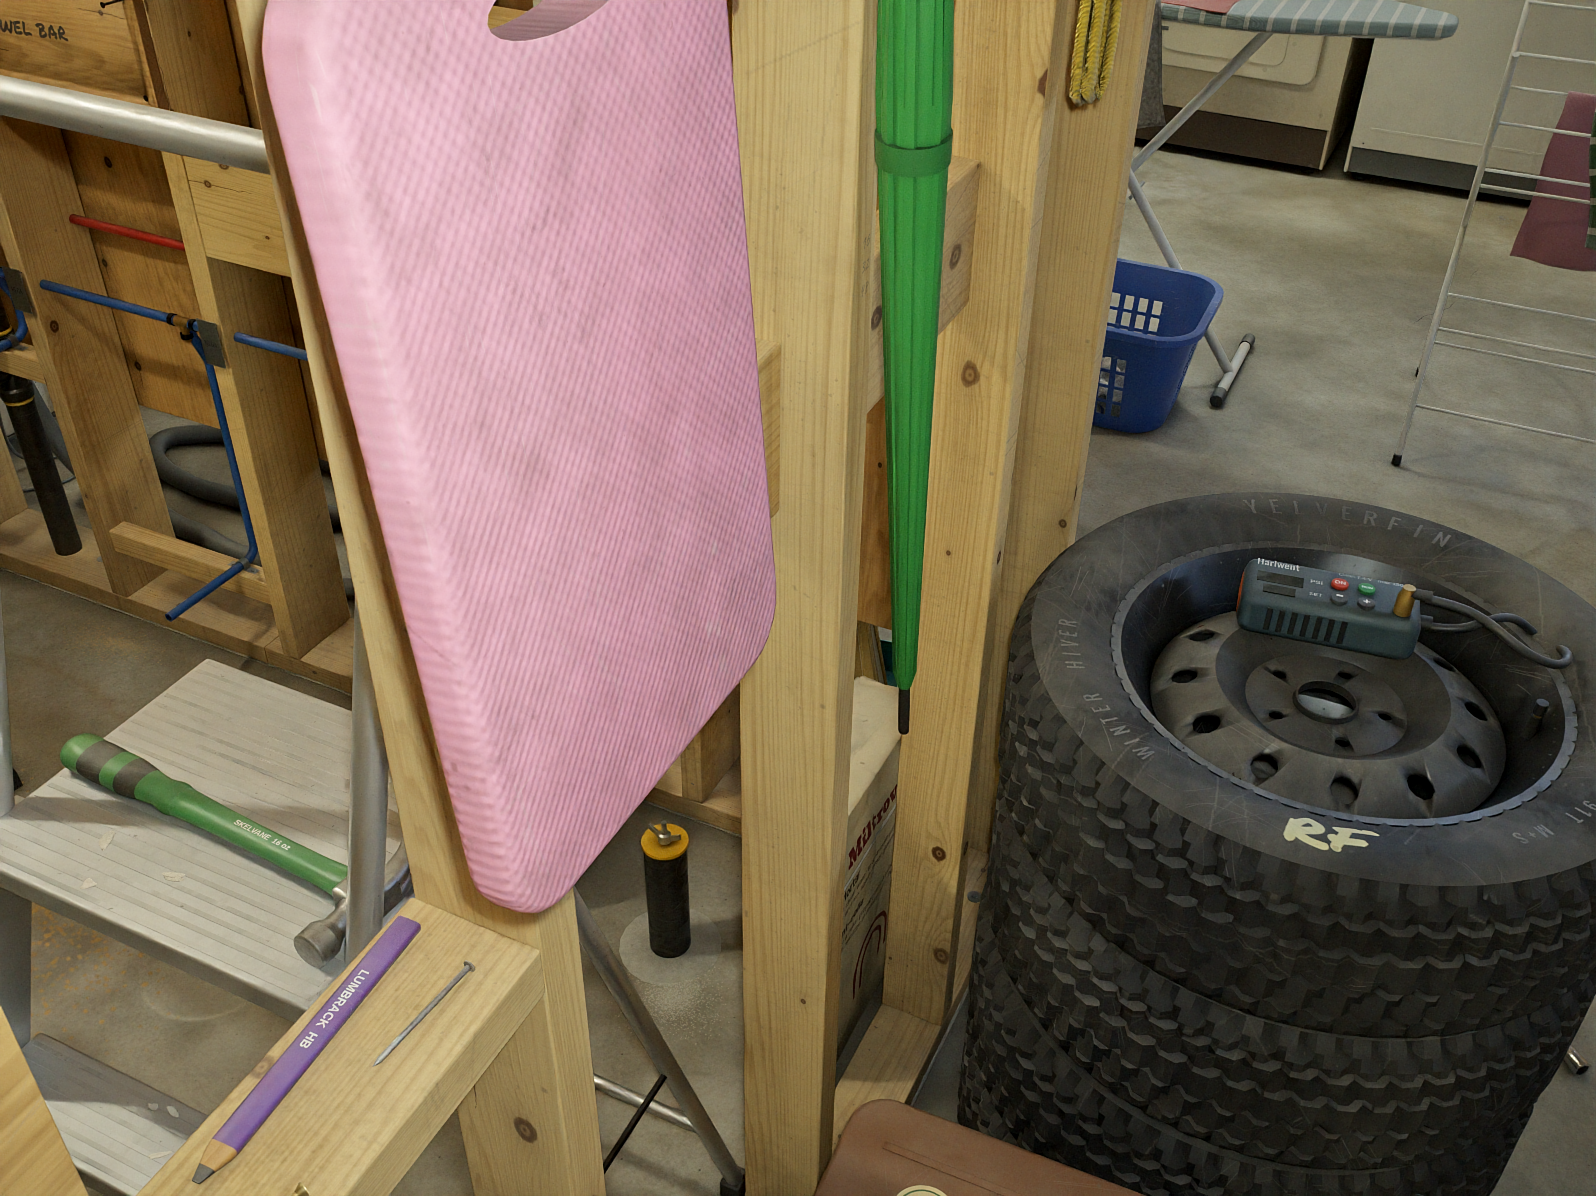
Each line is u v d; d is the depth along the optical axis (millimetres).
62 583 2854
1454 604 1457
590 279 583
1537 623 1516
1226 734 1426
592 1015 2088
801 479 1103
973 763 1760
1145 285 3543
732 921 2230
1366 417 3505
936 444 1528
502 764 595
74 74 2087
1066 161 1657
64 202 2432
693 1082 2003
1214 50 4644
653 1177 1889
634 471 643
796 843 1327
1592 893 1250
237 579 2604
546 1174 981
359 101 452
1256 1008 1326
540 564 591
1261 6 3107
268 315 2348
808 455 1089
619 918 2231
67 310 2493
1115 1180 1557
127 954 2162
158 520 2801
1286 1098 1382
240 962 1023
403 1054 779
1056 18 1255
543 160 541
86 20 2023
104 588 2807
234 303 2276
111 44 2026
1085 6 1230
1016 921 1561
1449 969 1250
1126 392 3351
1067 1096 1554
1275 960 1281
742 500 744
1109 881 1351
